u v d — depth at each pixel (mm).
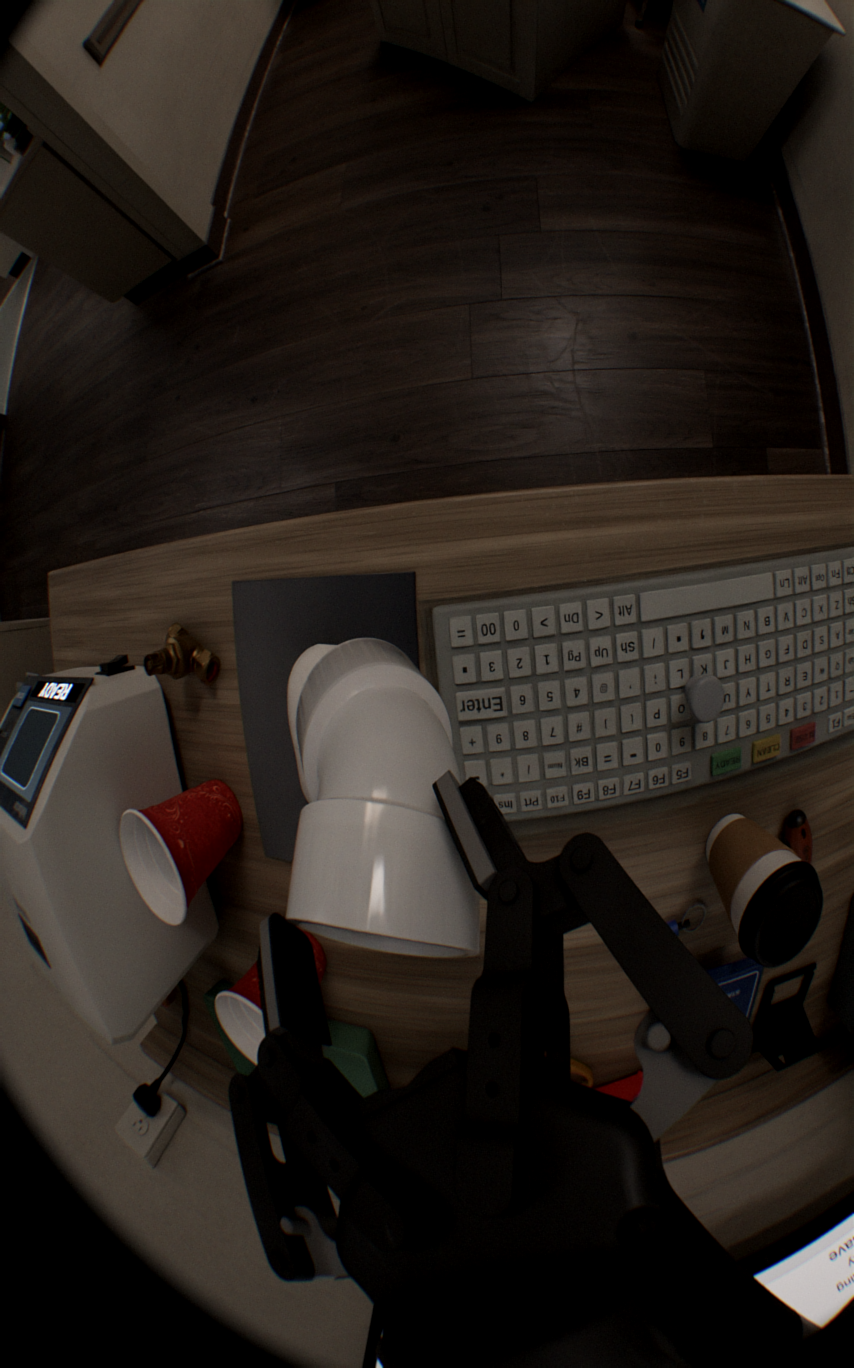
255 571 297
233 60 793
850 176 711
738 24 577
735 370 1072
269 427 1043
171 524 1035
